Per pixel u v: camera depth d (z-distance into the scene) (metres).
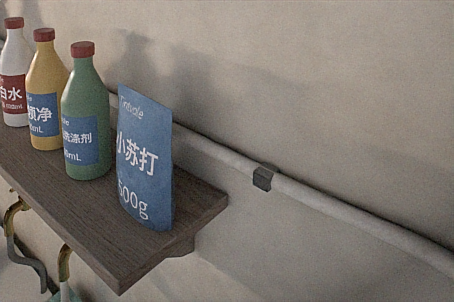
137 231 0.486
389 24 0.383
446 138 0.362
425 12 0.360
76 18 0.777
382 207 0.413
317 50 0.438
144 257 0.446
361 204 0.429
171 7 0.589
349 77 0.418
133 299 0.795
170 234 0.483
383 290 0.425
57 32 0.837
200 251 0.625
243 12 0.499
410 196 0.391
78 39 0.783
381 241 0.418
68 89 0.569
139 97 0.501
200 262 0.630
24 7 0.927
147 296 0.756
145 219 0.492
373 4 0.391
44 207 0.523
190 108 0.592
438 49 0.357
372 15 0.393
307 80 0.452
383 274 0.422
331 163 0.447
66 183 0.576
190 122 0.597
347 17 0.410
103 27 0.718
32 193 0.550
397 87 0.387
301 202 0.456
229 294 0.595
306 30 0.444
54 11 0.832
